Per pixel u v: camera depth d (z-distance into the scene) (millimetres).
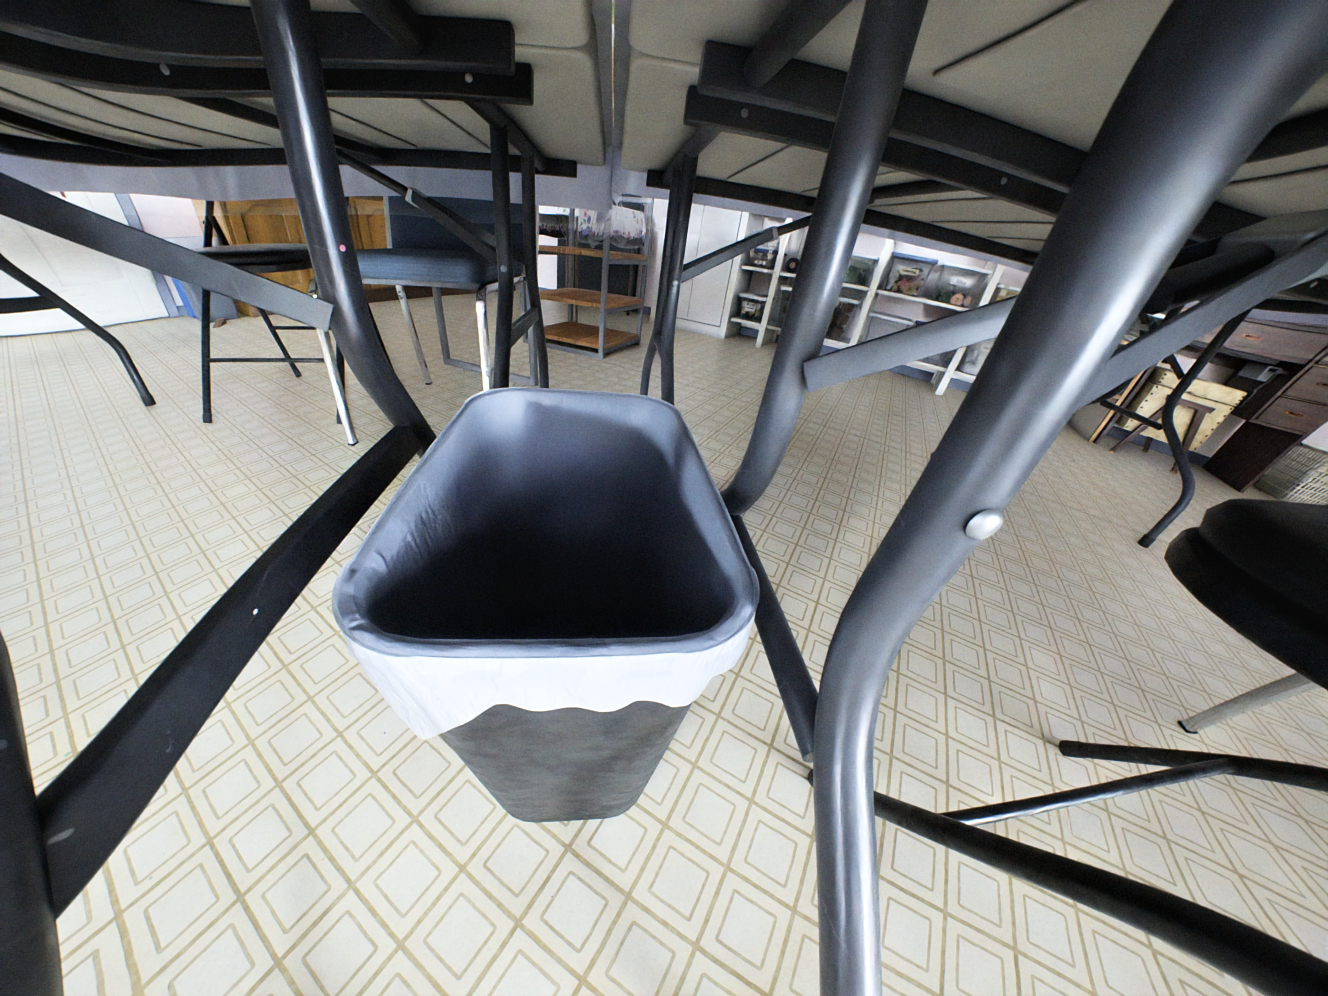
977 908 355
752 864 385
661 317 909
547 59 359
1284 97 54
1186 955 320
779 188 924
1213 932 127
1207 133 57
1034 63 226
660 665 176
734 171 811
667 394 747
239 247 850
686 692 192
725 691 552
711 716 520
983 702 568
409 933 306
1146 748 403
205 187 864
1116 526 1110
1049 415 92
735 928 339
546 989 290
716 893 362
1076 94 257
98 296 1777
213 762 385
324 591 609
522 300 1924
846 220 184
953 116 329
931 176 455
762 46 261
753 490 294
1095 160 70
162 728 134
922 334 204
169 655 147
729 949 325
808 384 231
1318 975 111
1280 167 289
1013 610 747
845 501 1035
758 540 853
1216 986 306
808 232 199
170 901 285
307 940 287
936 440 1529
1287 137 226
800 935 336
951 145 344
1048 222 669
